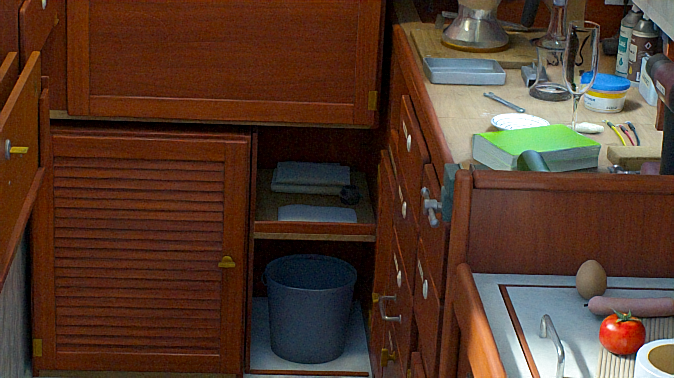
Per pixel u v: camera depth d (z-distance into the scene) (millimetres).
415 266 2787
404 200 2972
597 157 2579
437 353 2477
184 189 3499
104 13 3371
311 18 3401
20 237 2468
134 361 3637
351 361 3822
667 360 1773
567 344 1874
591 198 2045
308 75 3445
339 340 3808
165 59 3414
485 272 2073
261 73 3437
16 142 2475
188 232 3539
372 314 3572
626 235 2066
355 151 4034
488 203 2039
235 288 3587
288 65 3435
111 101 3435
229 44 3410
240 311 3608
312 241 4115
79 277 3563
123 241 3538
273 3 3384
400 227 3029
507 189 2028
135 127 3495
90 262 3550
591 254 2073
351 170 4051
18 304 3522
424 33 3317
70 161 3463
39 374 3654
